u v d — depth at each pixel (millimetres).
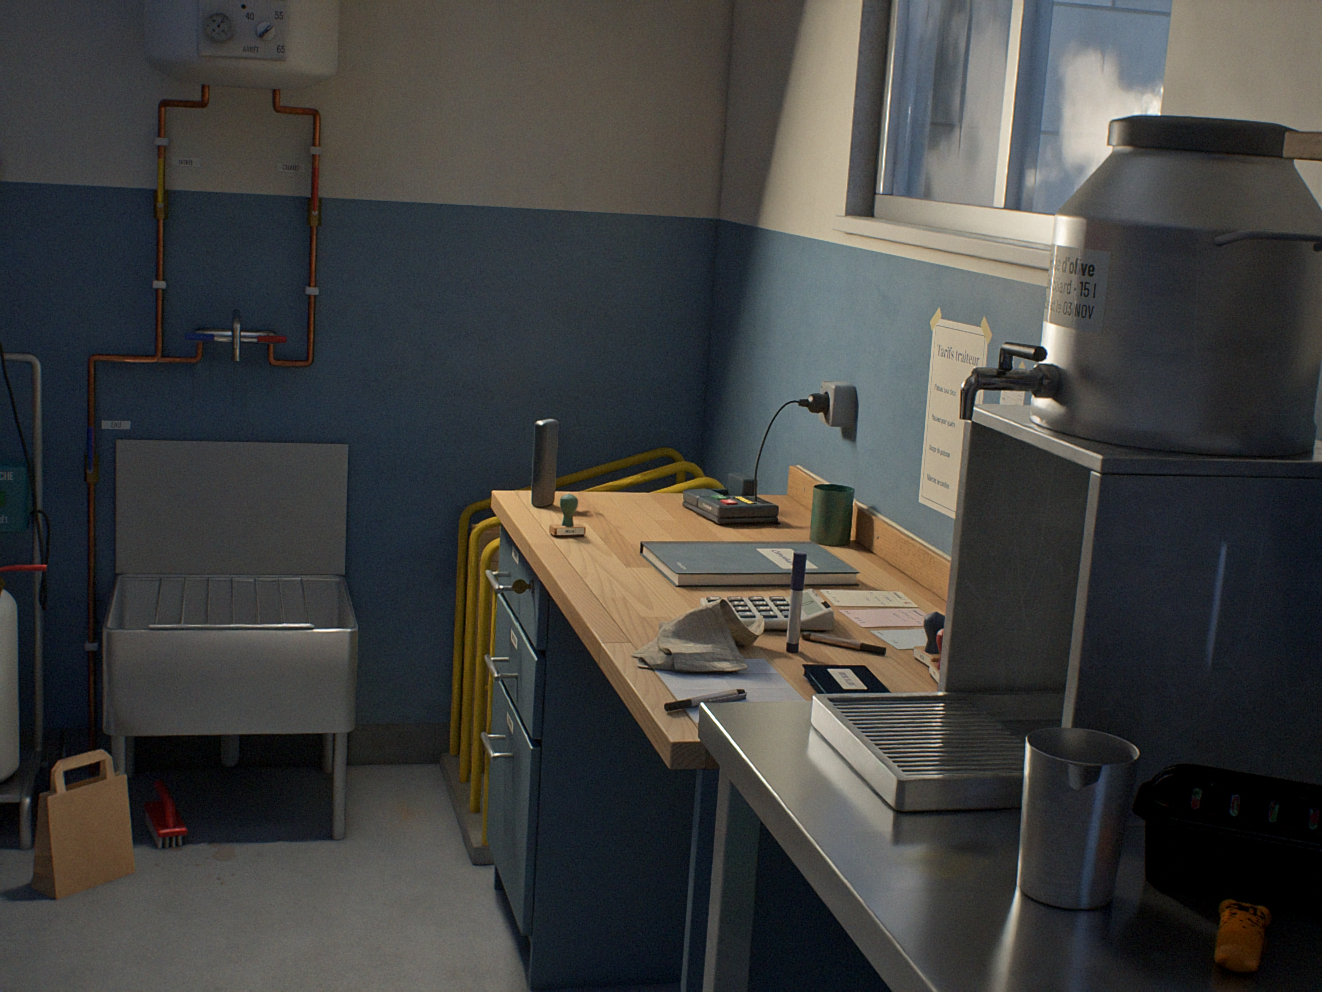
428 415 3949
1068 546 1849
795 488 3391
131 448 3798
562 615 2922
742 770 1703
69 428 3770
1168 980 1280
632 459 4025
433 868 3535
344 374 3886
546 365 3989
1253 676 1608
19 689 3860
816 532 3024
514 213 3900
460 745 4131
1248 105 1930
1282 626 1604
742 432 3803
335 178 3793
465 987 3048
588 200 3933
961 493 1815
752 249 3750
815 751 1729
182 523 3858
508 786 3185
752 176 3757
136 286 3742
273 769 4017
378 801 3869
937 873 1450
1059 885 1391
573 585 2636
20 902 3253
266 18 3309
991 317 2578
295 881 3430
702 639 2306
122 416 3791
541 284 3948
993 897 1409
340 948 3162
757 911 2043
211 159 3724
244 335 3743
